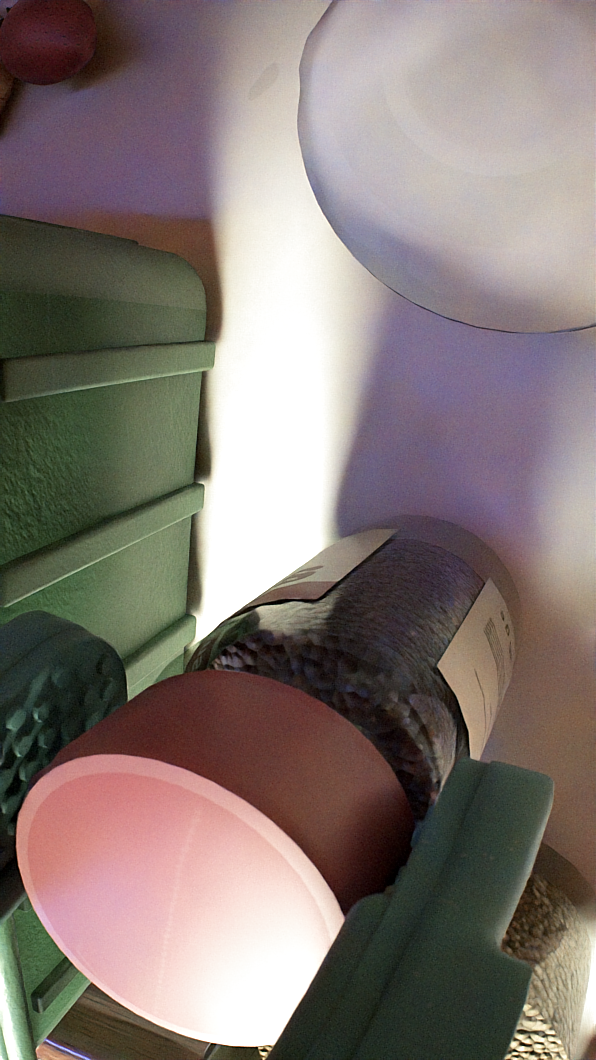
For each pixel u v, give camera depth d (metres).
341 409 0.169
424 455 0.164
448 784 0.079
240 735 0.080
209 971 0.080
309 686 0.113
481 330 0.155
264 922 0.075
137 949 0.083
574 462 0.154
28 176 0.185
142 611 0.166
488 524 0.162
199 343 0.165
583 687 0.162
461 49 0.086
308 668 0.113
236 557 0.185
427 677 0.113
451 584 0.143
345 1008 0.057
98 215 0.180
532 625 0.163
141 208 0.176
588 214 0.089
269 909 0.074
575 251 0.092
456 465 0.162
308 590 0.118
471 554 0.165
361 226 0.103
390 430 0.166
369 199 0.099
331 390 0.169
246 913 0.076
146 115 0.171
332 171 0.101
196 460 0.184
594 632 0.159
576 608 0.159
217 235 0.171
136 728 0.081
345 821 0.077
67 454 0.131
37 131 0.182
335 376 0.168
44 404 0.122
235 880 0.075
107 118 0.174
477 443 0.160
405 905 0.066
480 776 0.080
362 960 0.061
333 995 0.058
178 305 0.157
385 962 0.061
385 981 0.059
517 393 0.155
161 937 0.081
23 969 0.137
